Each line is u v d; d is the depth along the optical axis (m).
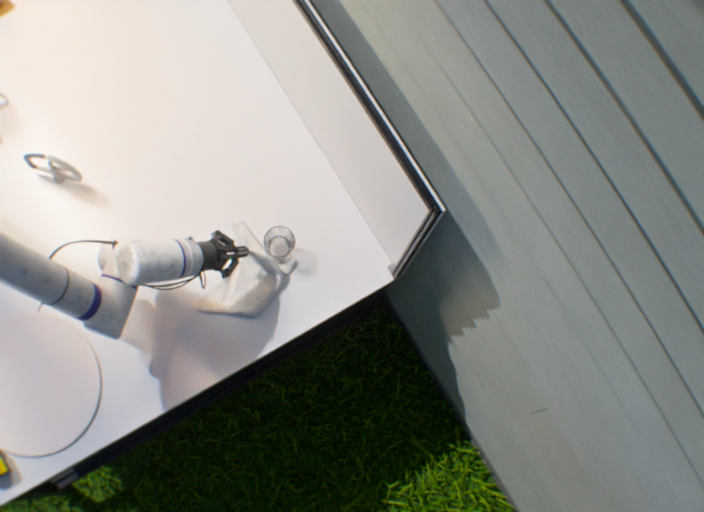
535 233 1.637
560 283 1.642
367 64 2.002
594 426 1.866
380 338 3.125
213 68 2.483
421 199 1.865
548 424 2.165
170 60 2.478
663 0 0.929
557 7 1.138
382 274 2.386
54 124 2.403
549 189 1.486
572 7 1.109
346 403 3.042
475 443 3.041
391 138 1.807
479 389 2.618
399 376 3.070
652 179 1.166
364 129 1.976
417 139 1.969
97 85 2.442
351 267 2.383
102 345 2.273
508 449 2.644
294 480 2.962
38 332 2.254
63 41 2.465
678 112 1.027
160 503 2.920
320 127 2.332
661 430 1.550
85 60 2.457
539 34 1.233
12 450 2.175
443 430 3.067
